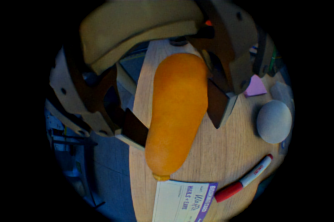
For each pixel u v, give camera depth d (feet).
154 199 0.301
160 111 0.186
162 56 0.593
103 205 2.070
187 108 0.177
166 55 0.591
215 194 0.254
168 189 0.313
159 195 0.304
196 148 0.371
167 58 0.221
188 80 0.185
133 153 0.402
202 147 0.368
